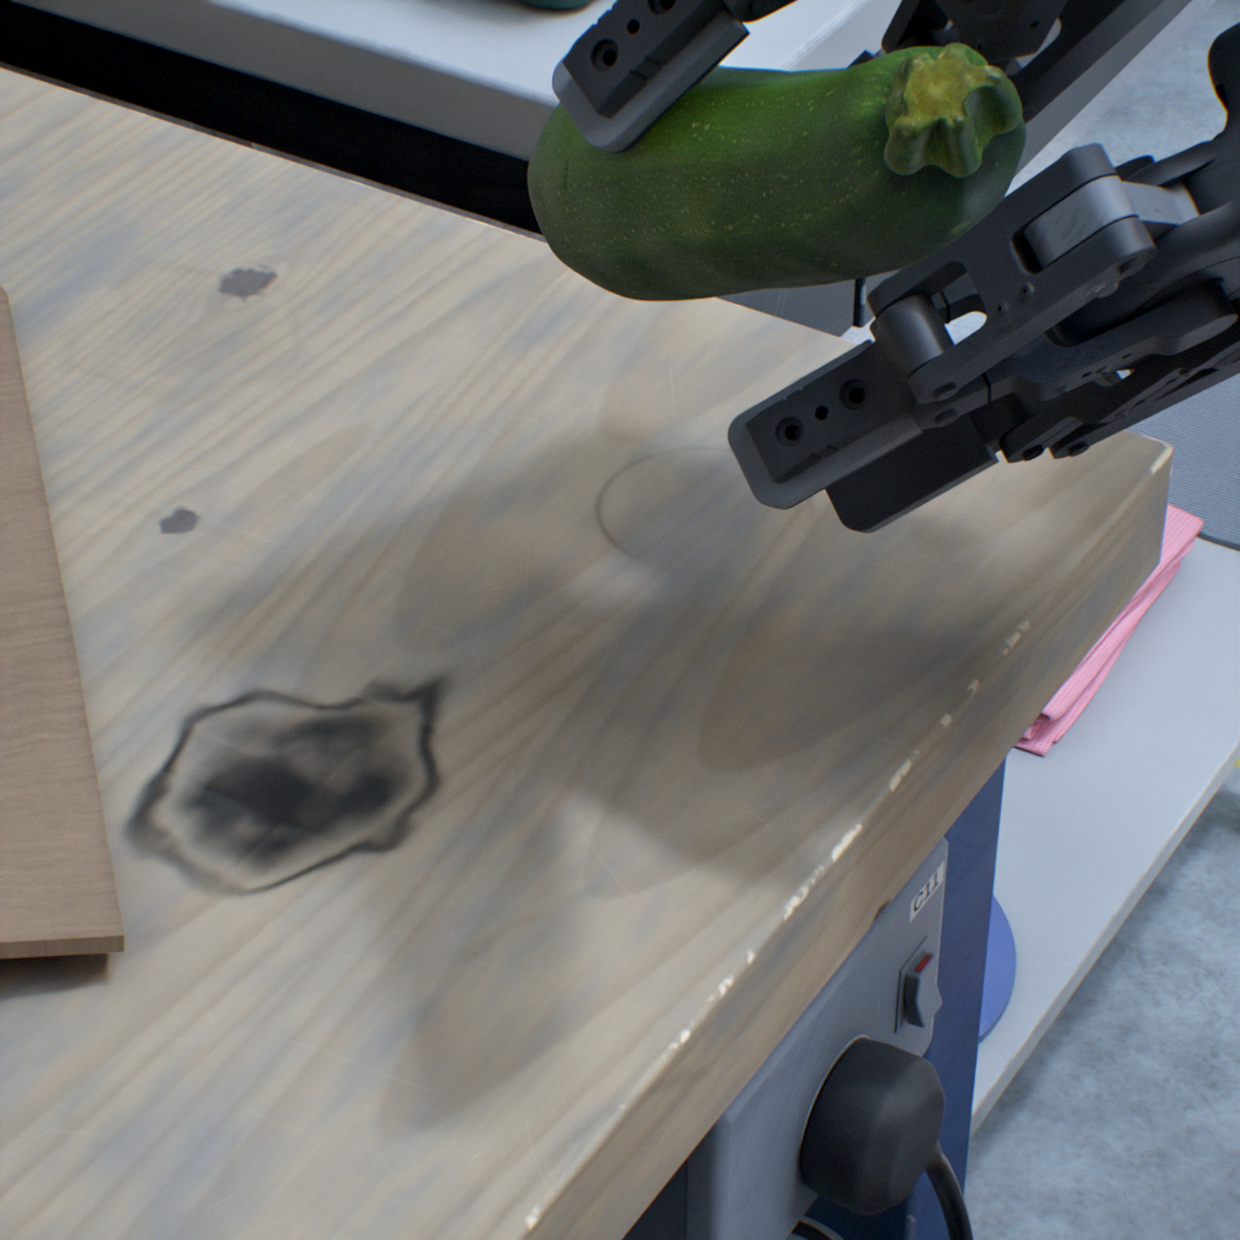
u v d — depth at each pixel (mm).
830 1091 800
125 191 967
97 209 959
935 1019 954
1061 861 1755
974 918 955
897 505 754
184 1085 686
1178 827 1779
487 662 796
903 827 777
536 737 774
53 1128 676
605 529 838
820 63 1007
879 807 758
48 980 710
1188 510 2361
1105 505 847
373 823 750
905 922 818
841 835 748
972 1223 1844
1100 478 856
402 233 949
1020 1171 1875
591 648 800
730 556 829
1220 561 1962
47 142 988
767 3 633
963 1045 988
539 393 886
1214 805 2121
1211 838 2096
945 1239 1041
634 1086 686
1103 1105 1915
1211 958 2011
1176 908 2046
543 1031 699
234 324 911
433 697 784
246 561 827
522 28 1004
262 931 722
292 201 963
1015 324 656
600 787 760
